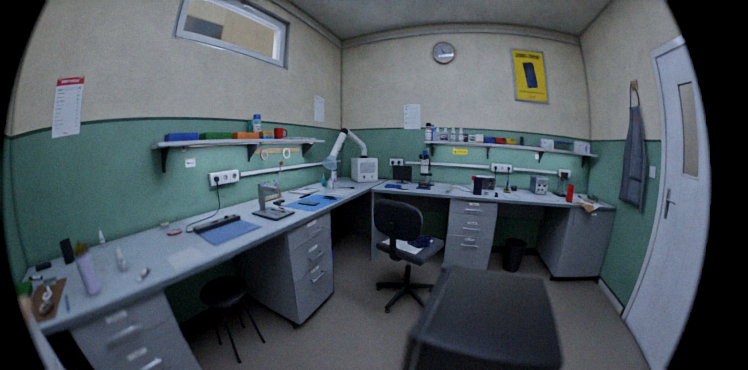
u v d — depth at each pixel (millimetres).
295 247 1207
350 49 2699
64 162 327
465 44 2036
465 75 2117
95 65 405
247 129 1558
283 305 1289
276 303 1325
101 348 193
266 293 1360
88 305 210
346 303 1609
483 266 1740
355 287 1830
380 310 1517
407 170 2354
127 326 329
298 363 1005
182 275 568
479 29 1894
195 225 1016
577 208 1240
